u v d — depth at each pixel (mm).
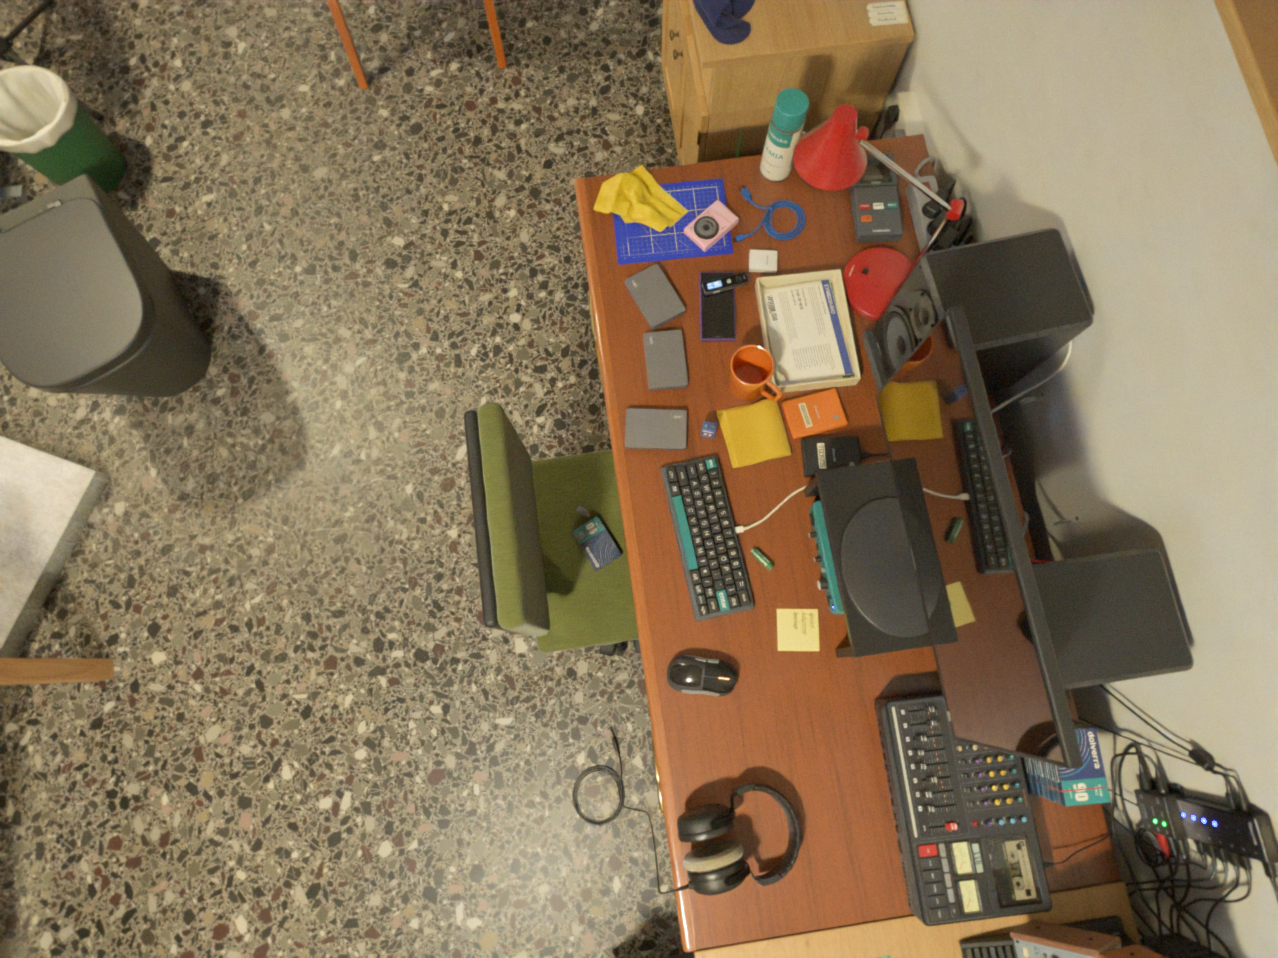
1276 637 987
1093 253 1238
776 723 1376
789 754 1364
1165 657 1088
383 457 2269
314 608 2167
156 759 2075
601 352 1542
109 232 1902
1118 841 1312
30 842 2028
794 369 1521
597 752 2077
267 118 2537
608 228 1605
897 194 1588
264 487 2249
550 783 2059
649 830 2031
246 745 2083
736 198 1621
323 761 2073
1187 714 1173
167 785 2060
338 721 2097
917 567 1161
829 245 1595
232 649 2142
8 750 2081
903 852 1277
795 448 1494
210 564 2197
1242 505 1012
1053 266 1229
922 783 1282
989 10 1435
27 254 1888
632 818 2038
